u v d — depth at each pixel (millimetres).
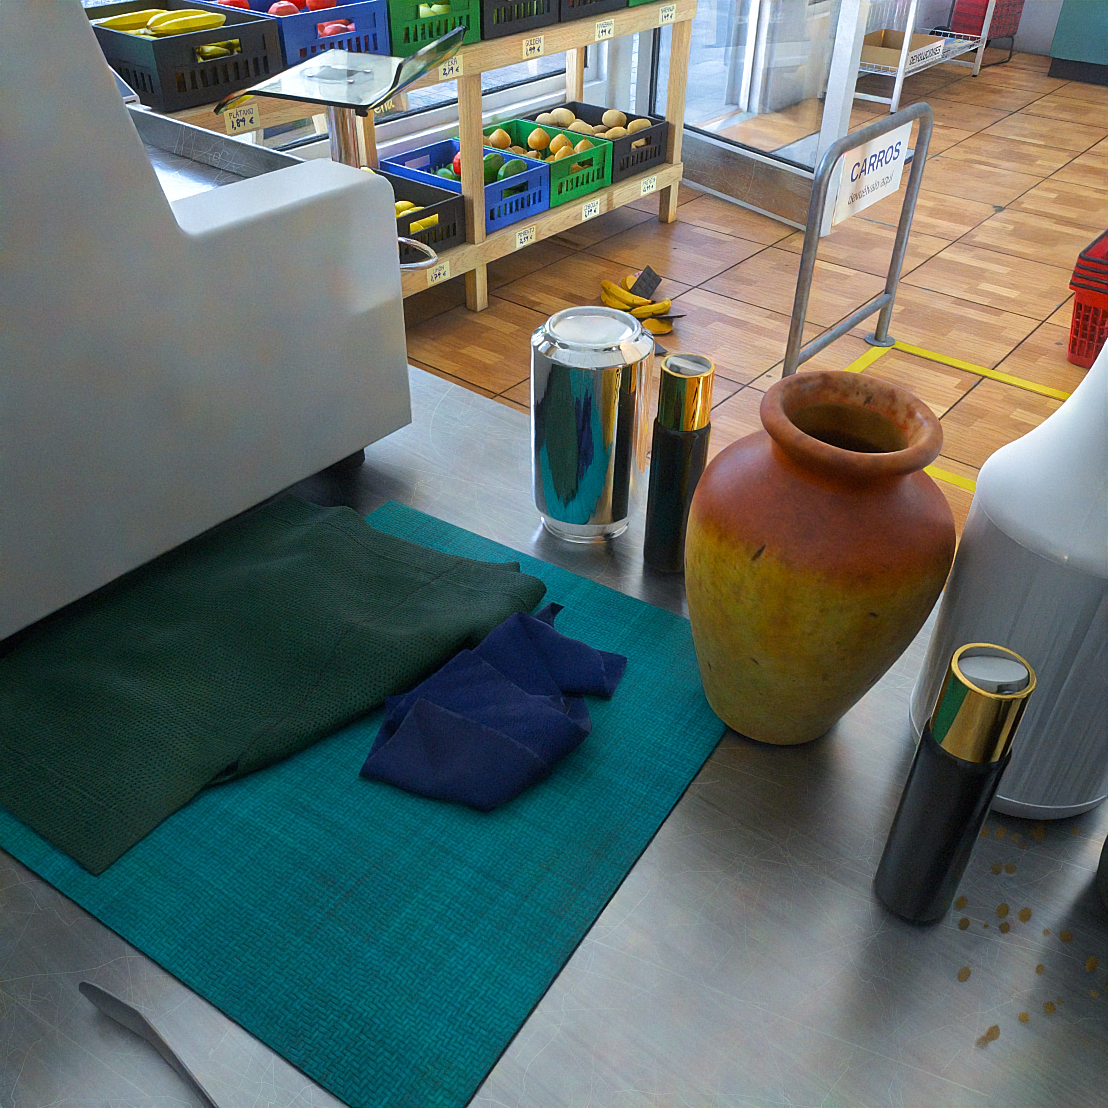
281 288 547
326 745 475
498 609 525
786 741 475
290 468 603
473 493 645
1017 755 422
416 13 2456
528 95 3568
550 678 493
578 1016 376
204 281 509
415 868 422
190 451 543
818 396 426
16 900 412
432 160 3205
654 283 3098
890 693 509
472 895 413
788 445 388
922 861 385
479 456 680
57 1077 357
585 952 396
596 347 527
